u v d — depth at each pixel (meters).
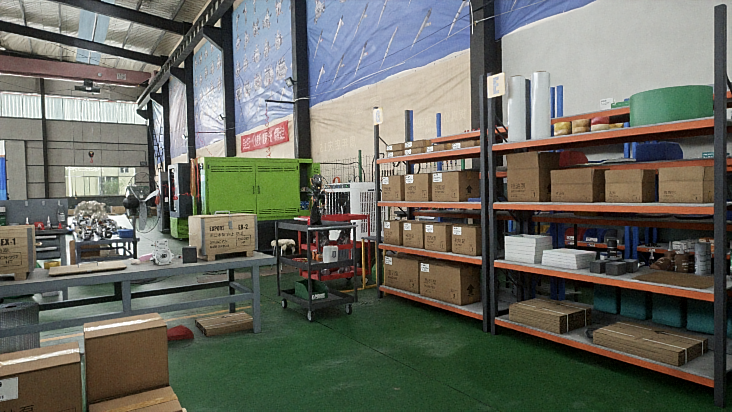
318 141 11.163
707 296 2.324
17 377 1.357
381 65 8.810
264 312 4.331
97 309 4.593
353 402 2.440
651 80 4.817
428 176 4.111
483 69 6.266
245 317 3.947
